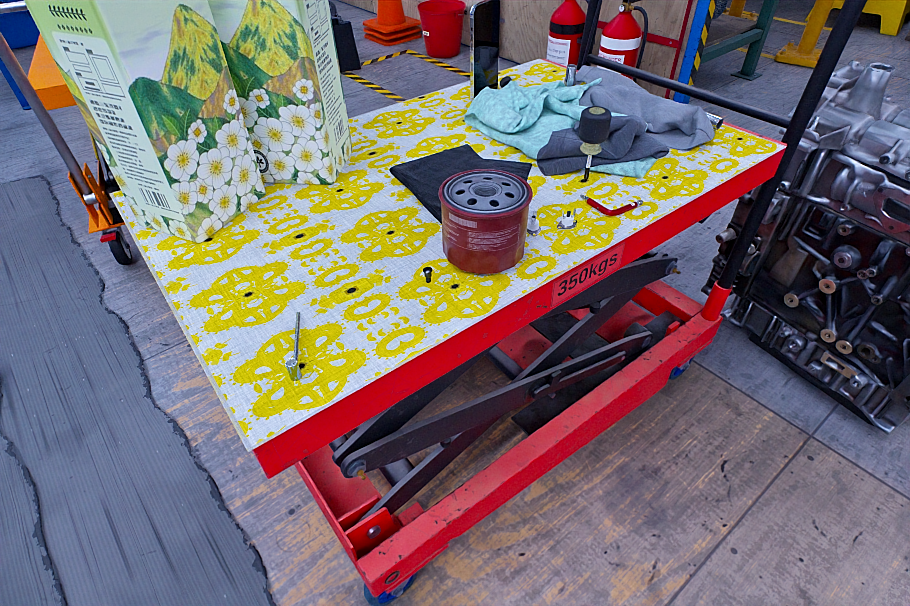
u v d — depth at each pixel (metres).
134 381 1.322
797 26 3.263
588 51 1.132
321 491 0.931
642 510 1.042
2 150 2.321
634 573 0.957
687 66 2.184
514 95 0.901
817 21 2.684
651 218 0.674
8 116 2.600
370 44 3.258
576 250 0.629
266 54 0.643
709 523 1.019
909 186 0.918
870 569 0.949
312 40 0.651
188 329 0.551
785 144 0.811
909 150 0.905
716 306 1.105
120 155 0.613
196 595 0.949
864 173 0.956
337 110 0.753
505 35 2.883
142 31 0.523
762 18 2.508
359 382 0.492
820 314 1.139
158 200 0.638
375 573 0.774
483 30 0.883
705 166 0.767
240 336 0.541
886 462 1.101
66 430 1.219
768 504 1.043
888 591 0.922
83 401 1.280
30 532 1.040
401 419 0.720
